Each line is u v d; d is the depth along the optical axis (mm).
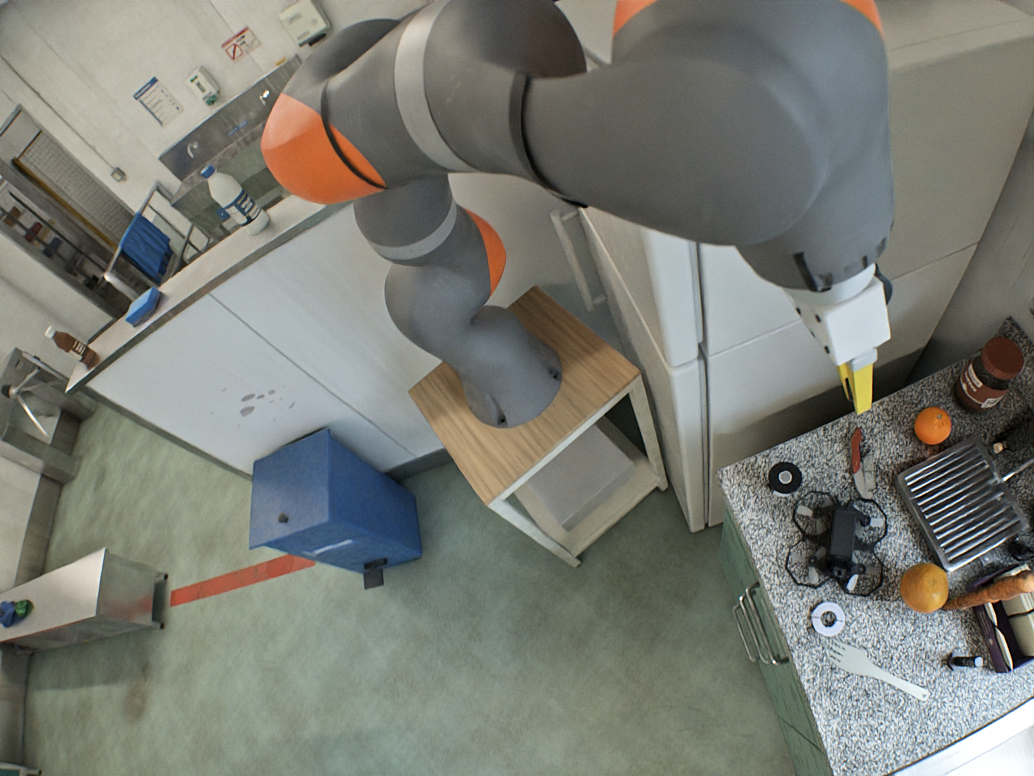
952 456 616
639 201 200
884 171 188
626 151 180
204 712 1880
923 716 478
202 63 2703
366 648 1784
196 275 1107
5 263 3277
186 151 3106
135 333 1114
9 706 2275
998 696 440
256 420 1571
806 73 137
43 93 2390
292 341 1324
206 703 1902
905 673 517
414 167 355
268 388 1457
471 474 1058
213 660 2010
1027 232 502
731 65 135
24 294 3601
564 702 1444
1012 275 564
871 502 651
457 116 267
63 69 2332
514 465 1030
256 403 1500
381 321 1345
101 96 2601
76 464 3505
